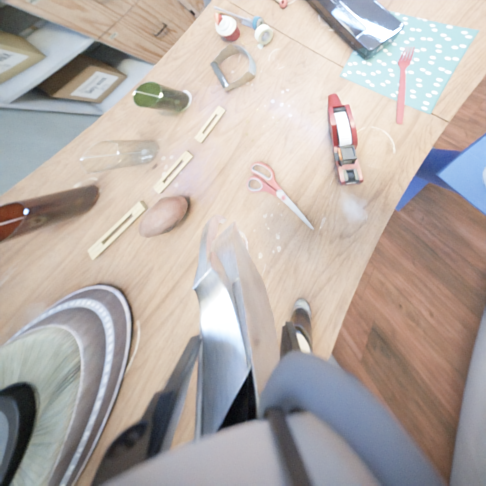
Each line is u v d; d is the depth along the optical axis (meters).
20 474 0.354
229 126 0.480
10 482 0.356
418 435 0.978
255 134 0.462
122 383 0.395
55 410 0.357
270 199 0.417
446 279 1.040
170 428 0.095
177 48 0.573
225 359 0.113
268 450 0.064
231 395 0.107
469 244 1.056
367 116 0.425
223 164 0.457
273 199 0.416
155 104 0.435
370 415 0.057
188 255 0.421
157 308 0.409
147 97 0.475
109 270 0.443
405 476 0.051
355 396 0.060
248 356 0.114
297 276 0.376
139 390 0.388
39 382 0.374
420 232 1.090
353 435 0.058
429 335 1.015
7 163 0.956
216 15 0.484
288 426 0.067
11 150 1.012
